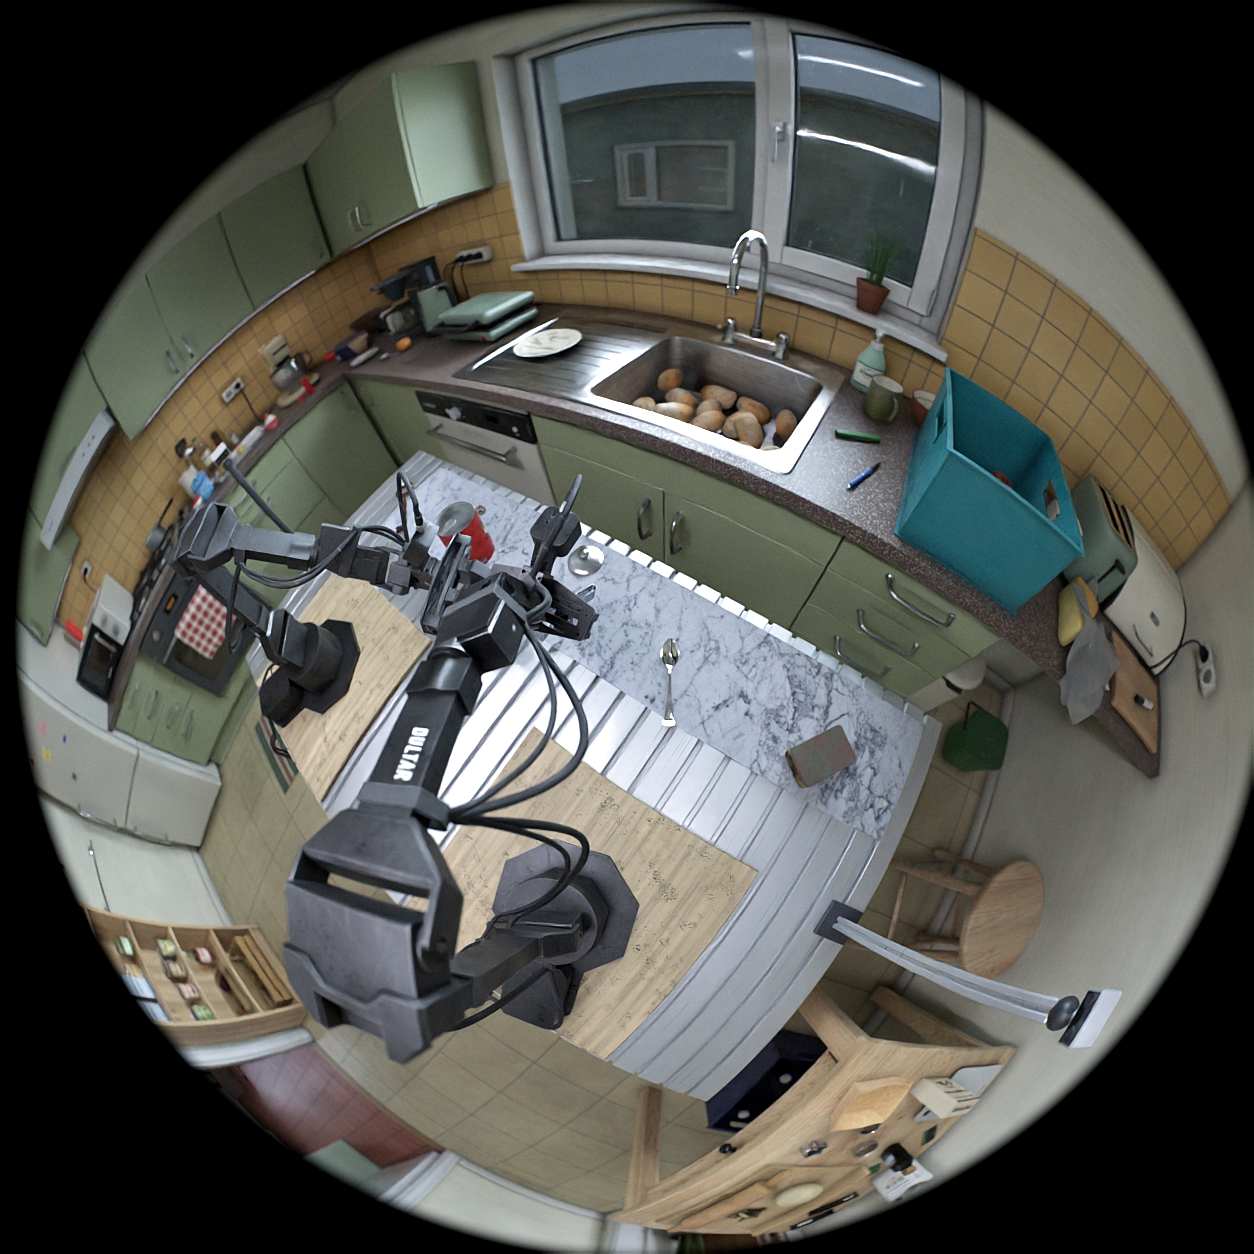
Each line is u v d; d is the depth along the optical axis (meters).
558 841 0.503
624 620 0.674
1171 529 0.296
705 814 0.531
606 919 0.450
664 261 0.834
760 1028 0.364
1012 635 0.498
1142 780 0.334
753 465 0.647
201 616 0.934
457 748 0.587
